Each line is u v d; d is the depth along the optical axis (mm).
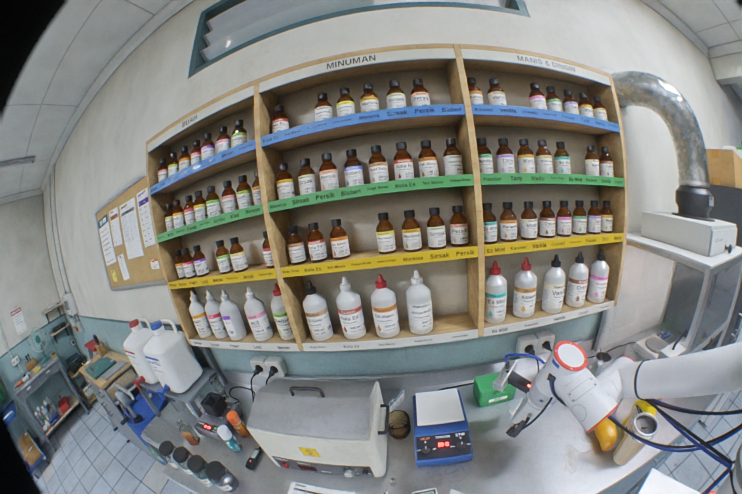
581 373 350
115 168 626
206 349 862
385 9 524
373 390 604
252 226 727
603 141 593
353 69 543
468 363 882
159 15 336
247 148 535
